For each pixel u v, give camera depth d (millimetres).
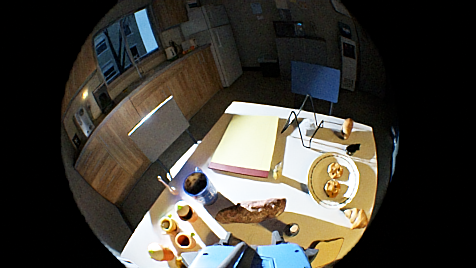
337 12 971
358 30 816
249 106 737
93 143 898
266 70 2501
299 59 1888
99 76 1133
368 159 318
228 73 2471
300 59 1878
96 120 1147
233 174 478
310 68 790
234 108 757
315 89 847
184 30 2039
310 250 88
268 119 619
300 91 936
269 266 63
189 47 1891
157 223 381
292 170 426
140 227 367
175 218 393
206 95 2391
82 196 448
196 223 371
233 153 536
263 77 2625
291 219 313
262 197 391
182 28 2018
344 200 269
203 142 630
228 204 402
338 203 274
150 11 1410
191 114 2189
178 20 1661
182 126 956
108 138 1074
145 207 1205
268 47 2408
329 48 1707
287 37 1731
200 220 377
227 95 2421
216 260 78
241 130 613
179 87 1808
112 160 1131
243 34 2437
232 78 2609
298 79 896
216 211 392
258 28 2192
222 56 2227
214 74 2351
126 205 1240
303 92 924
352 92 1672
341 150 405
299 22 1418
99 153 973
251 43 2517
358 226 156
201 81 2133
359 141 390
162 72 1485
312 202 325
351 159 361
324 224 257
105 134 1035
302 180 389
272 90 2201
